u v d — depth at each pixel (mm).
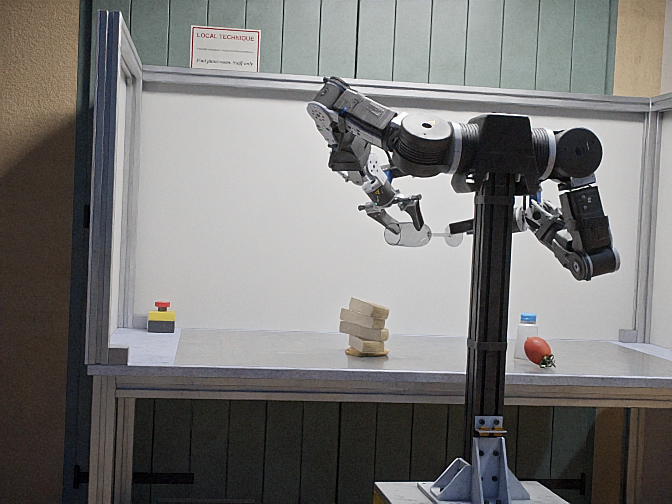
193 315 2682
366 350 2239
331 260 2729
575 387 2111
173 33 2767
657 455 3011
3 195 2757
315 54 2815
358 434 2872
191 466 2819
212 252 2683
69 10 2759
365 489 2881
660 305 2770
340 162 2046
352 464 2874
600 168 2826
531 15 2884
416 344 2539
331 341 2521
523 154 1854
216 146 2673
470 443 1904
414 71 2850
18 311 2774
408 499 1911
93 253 1951
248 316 2703
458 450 2909
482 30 2869
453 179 1920
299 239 2714
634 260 2851
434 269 2770
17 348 2778
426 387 2066
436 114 2753
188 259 2675
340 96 1909
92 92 2747
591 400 2118
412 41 2846
